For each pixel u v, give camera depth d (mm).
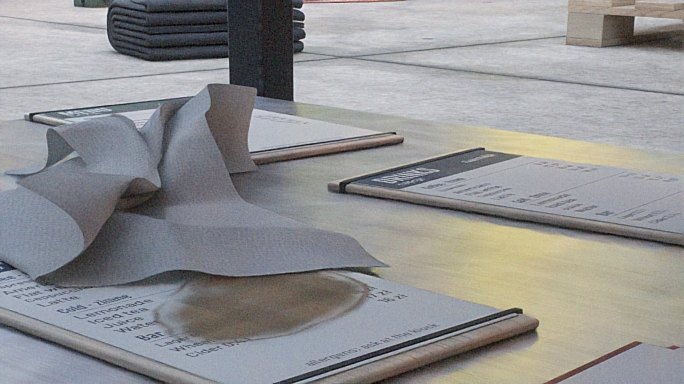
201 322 555
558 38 3650
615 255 686
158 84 2780
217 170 795
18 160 913
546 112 2461
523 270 658
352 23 4030
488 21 4102
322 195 815
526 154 943
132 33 3165
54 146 822
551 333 566
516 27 3931
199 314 565
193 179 788
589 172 855
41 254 618
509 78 2894
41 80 2820
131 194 738
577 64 3122
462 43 3532
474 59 3209
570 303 606
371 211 775
